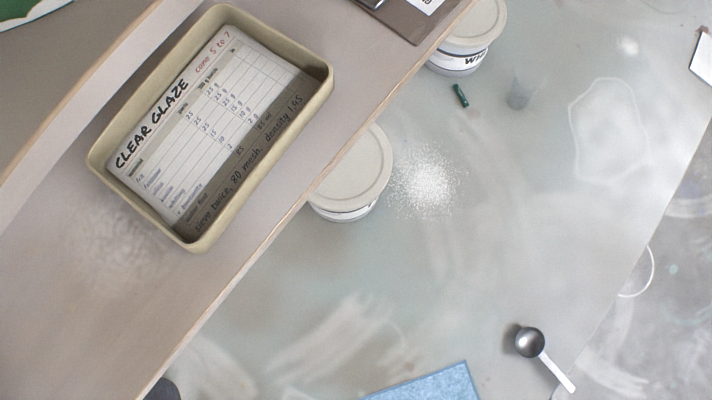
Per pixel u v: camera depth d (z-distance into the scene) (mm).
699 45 1008
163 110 442
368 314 898
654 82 992
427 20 461
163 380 868
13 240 425
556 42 1015
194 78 449
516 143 964
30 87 148
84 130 448
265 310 903
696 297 1759
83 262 419
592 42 1015
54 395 392
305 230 934
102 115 450
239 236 422
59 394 392
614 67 1001
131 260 419
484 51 926
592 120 973
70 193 434
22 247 423
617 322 1751
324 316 898
